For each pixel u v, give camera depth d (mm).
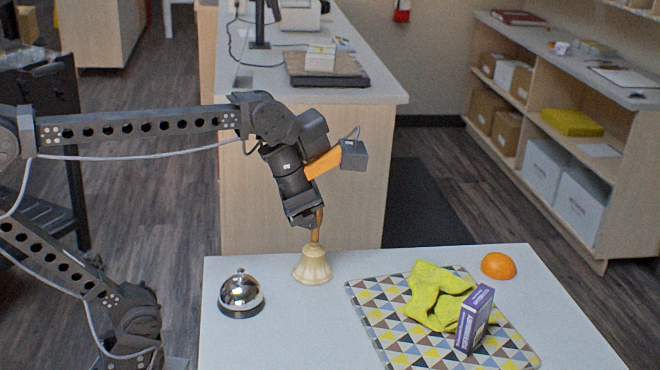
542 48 3181
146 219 3006
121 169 3474
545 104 3391
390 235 3005
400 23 4025
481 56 4086
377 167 2242
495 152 3796
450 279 1093
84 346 2196
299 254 1200
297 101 2072
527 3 4071
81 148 3688
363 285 1117
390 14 3986
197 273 2636
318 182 2226
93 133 881
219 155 2109
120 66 4856
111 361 1000
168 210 3098
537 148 3305
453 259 1222
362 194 2282
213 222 3023
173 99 4566
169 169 3515
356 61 2346
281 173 1017
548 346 1007
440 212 3251
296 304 1060
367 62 2490
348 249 2383
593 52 3101
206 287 1086
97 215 3008
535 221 3255
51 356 2141
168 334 2282
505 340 1007
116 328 1008
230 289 1012
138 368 1032
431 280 1111
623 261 2956
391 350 967
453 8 4044
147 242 2824
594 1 3325
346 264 1180
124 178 3378
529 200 3472
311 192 1026
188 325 2334
